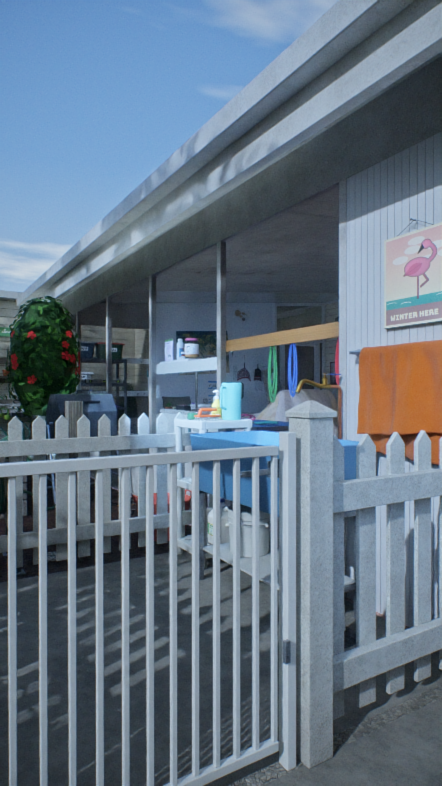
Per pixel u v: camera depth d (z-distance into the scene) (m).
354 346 2.499
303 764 1.406
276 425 3.552
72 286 5.350
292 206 2.925
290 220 4.294
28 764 1.407
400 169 2.260
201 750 1.462
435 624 1.718
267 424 3.668
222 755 1.441
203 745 1.482
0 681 1.812
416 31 1.685
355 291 2.492
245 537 2.627
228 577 2.834
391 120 2.296
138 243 3.815
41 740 1.058
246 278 6.954
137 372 9.297
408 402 2.085
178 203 3.201
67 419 3.076
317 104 2.099
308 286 8.155
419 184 2.175
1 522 4.044
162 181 3.143
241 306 9.545
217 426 3.011
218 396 3.299
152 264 4.595
